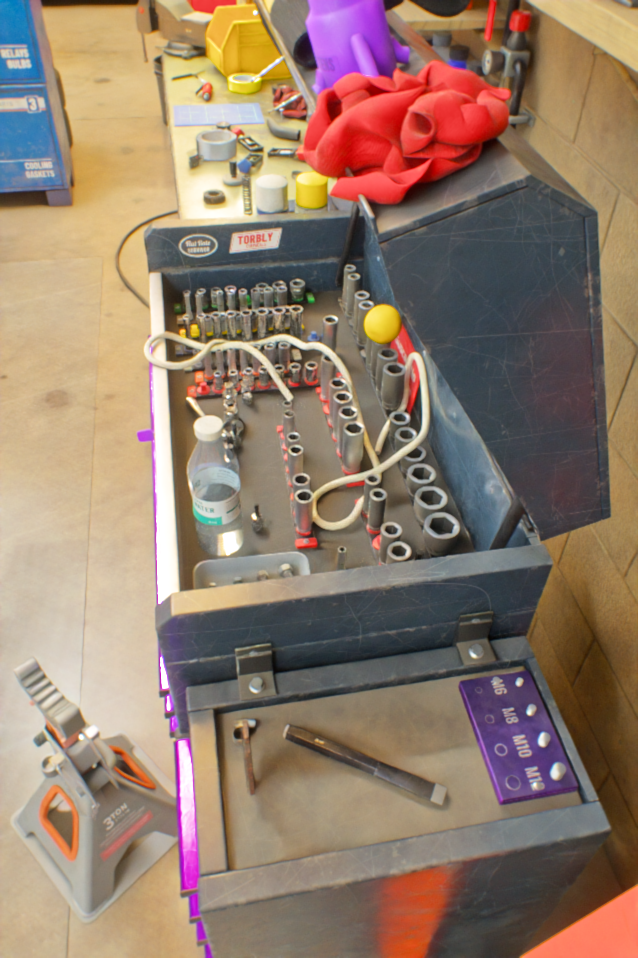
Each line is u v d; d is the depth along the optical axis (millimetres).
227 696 837
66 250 3633
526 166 563
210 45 2596
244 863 723
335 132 579
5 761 1800
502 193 549
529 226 573
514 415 709
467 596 844
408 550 941
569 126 1482
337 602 805
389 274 579
